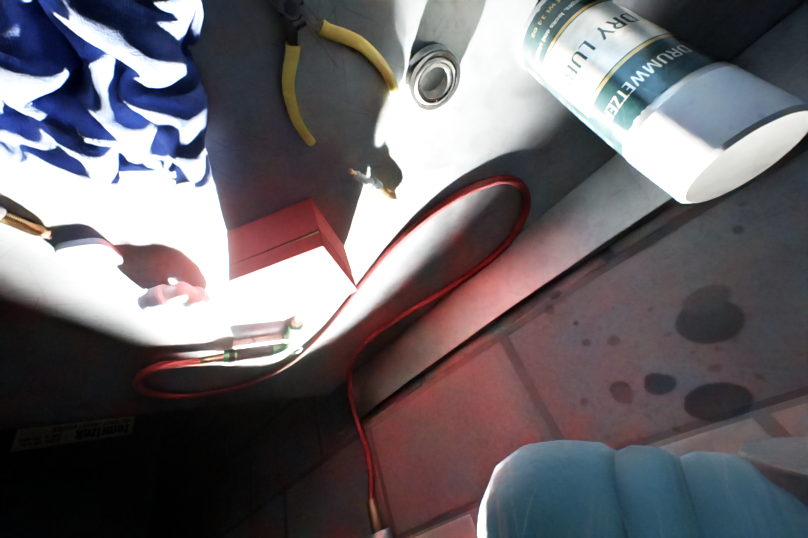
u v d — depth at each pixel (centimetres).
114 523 133.2
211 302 44.6
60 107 24.1
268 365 66.7
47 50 22.4
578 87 27.9
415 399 71.7
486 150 41.9
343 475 83.5
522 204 51.9
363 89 31.6
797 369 37.6
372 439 78.8
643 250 48.0
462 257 59.0
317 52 28.4
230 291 46.9
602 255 51.4
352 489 80.4
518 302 56.6
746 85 21.1
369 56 29.0
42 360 46.2
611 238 48.8
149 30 21.5
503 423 57.4
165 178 32.5
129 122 25.1
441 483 63.9
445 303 67.4
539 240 56.0
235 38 26.2
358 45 28.2
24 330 41.6
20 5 21.1
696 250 44.3
